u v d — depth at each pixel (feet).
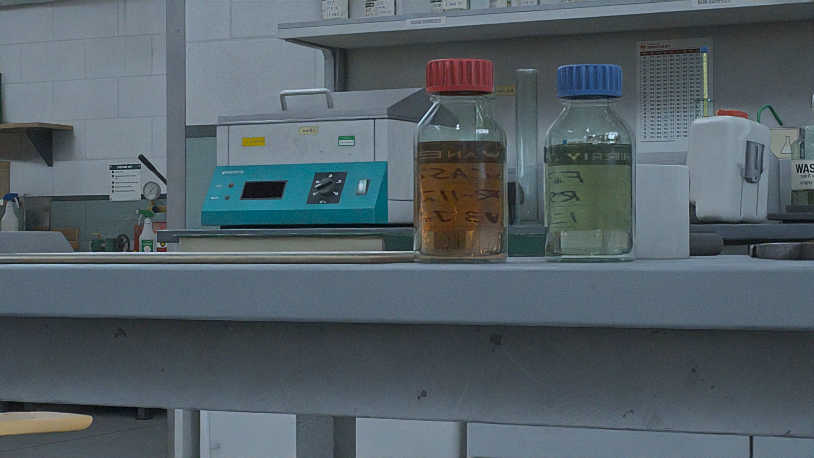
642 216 3.297
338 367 2.770
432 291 2.568
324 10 11.597
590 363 2.575
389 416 2.728
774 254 2.944
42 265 2.906
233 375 2.860
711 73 10.981
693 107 11.032
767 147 8.965
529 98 11.551
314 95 10.540
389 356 2.728
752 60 10.863
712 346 2.490
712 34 10.982
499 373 2.642
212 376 2.879
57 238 3.568
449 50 11.824
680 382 2.511
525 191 11.095
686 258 3.370
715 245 4.117
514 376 2.631
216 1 12.753
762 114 10.830
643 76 11.187
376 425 9.811
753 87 10.858
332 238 3.720
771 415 2.450
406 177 10.002
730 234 8.635
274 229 9.847
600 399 2.567
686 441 8.863
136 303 2.812
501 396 2.640
